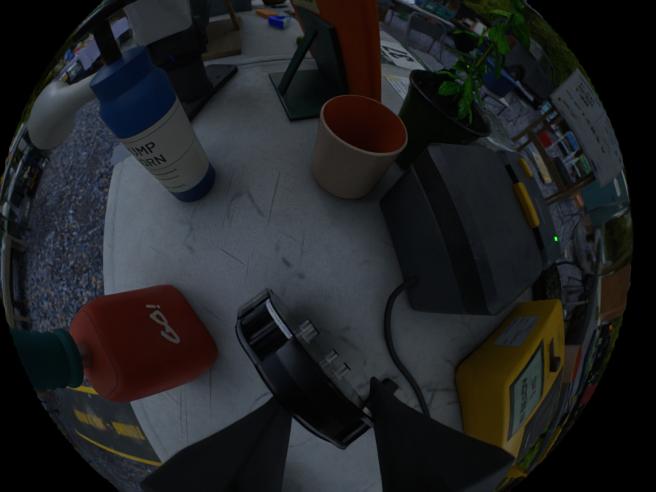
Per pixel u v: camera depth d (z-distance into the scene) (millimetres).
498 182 118
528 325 141
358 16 89
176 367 95
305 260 185
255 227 188
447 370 166
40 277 586
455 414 149
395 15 3330
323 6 116
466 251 105
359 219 205
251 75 265
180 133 117
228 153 210
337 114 172
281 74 264
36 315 481
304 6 149
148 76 70
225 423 128
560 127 7118
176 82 181
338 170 160
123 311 83
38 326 462
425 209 138
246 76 263
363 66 141
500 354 135
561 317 124
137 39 82
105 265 152
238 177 202
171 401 125
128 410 542
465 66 102
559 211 1581
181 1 73
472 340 179
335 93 260
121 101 65
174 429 115
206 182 179
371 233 202
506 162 133
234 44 283
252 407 138
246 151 214
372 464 126
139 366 69
